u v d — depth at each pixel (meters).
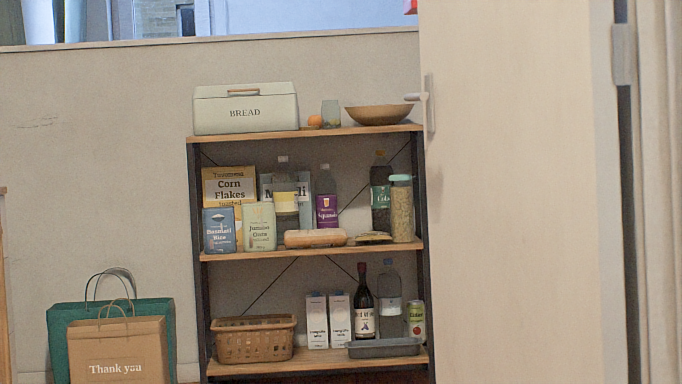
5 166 4.966
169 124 4.974
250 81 4.972
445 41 2.722
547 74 2.226
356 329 4.956
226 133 4.705
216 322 4.888
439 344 2.900
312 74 4.977
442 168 2.797
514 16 2.350
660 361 2.103
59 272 4.998
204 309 4.989
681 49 0.960
